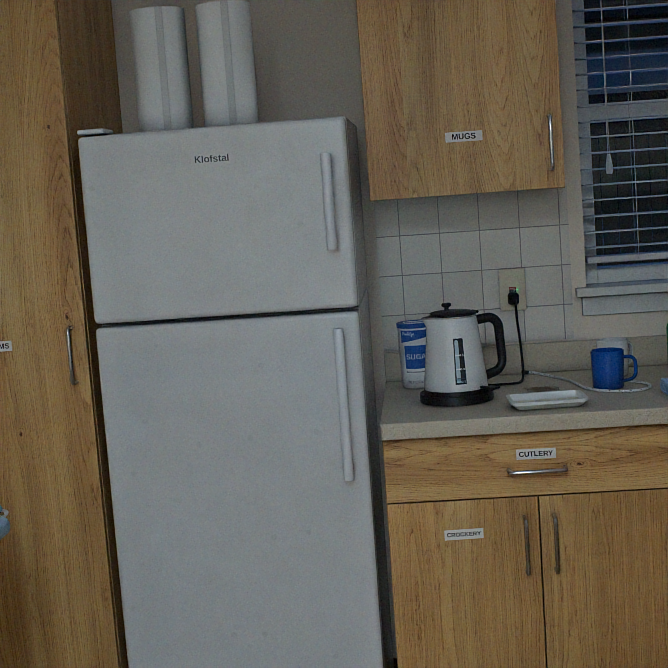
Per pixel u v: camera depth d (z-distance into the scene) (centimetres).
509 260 343.3
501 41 304.9
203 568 291.8
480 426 287.4
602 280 352.5
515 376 341.4
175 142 280.1
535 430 286.8
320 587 290.6
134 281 284.5
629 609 292.7
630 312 342.5
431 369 307.6
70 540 301.2
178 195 281.5
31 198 291.6
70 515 300.4
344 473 281.0
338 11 338.7
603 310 342.9
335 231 274.9
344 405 278.8
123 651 309.6
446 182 309.9
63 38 290.7
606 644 294.1
